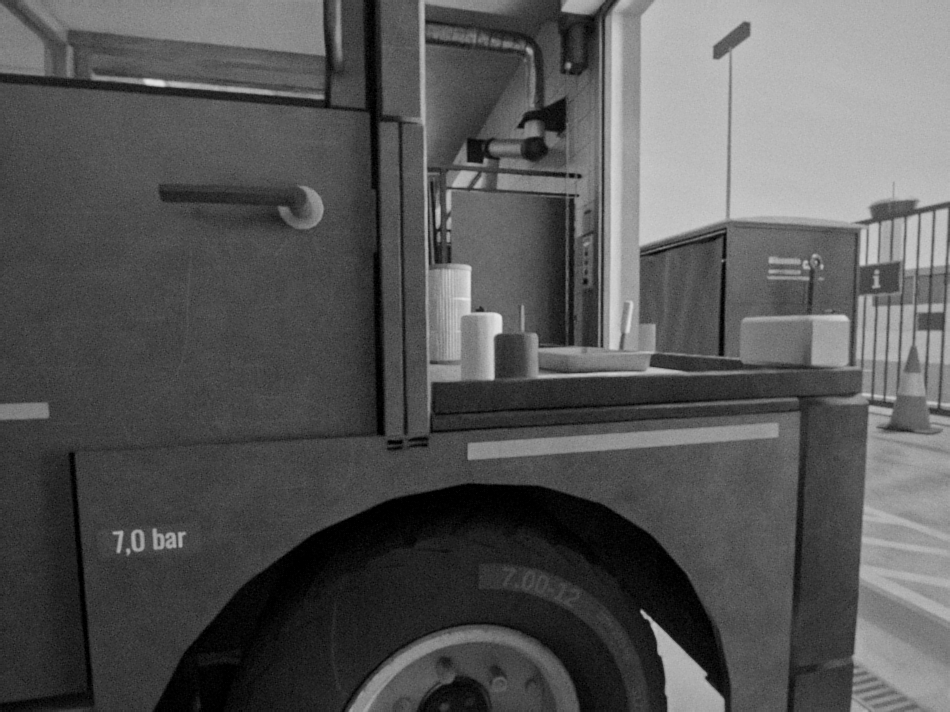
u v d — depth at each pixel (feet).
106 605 1.648
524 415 1.957
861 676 4.059
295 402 1.775
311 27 5.186
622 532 3.051
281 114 1.701
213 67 5.575
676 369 3.752
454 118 18.666
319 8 4.878
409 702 2.302
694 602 2.764
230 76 5.623
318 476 1.786
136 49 5.322
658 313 16.243
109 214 1.598
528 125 11.518
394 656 2.077
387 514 2.319
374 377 1.835
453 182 20.658
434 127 19.482
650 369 3.817
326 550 2.291
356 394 1.824
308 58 5.739
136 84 1.597
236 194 1.536
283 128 1.705
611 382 2.075
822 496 2.345
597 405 2.070
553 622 2.163
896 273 15.767
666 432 2.114
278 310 1.741
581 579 2.182
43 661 1.636
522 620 2.139
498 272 10.699
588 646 2.211
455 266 4.518
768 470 2.258
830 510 2.362
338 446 1.795
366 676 2.069
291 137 1.713
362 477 1.823
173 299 1.660
